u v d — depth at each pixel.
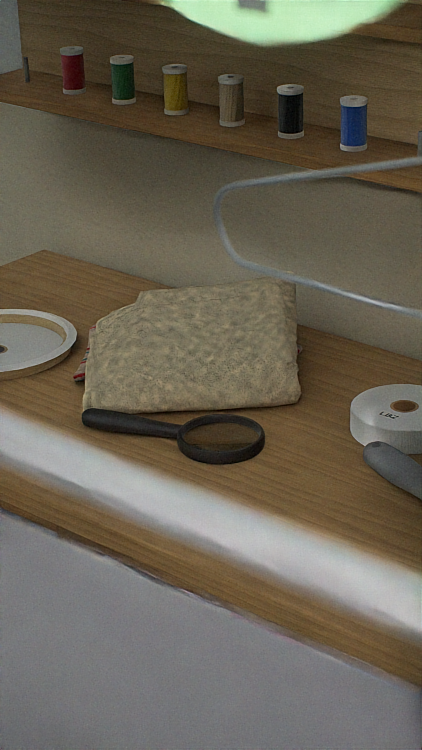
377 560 1.311
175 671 0.188
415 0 1.517
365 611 0.165
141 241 1.925
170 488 0.184
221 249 1.837
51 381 1.661
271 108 1.685
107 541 1.388
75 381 1.654
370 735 0.168
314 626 1.243
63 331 1.755
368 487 1.426
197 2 0.249
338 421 1.550
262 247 1.792
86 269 1.963
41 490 1.443
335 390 1.615
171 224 1.879
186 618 0.192
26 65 1.853
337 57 1.603
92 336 1.663
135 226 1.923
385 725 0.165
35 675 0.212
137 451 1.507
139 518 0.186
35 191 2.028
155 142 1.851
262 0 0.240
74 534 1.435
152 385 1.567
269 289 1.650
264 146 1.586
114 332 1.642
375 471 1.417
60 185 1.991
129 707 0.199
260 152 1.591
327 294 1.750
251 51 1.677
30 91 1.823
